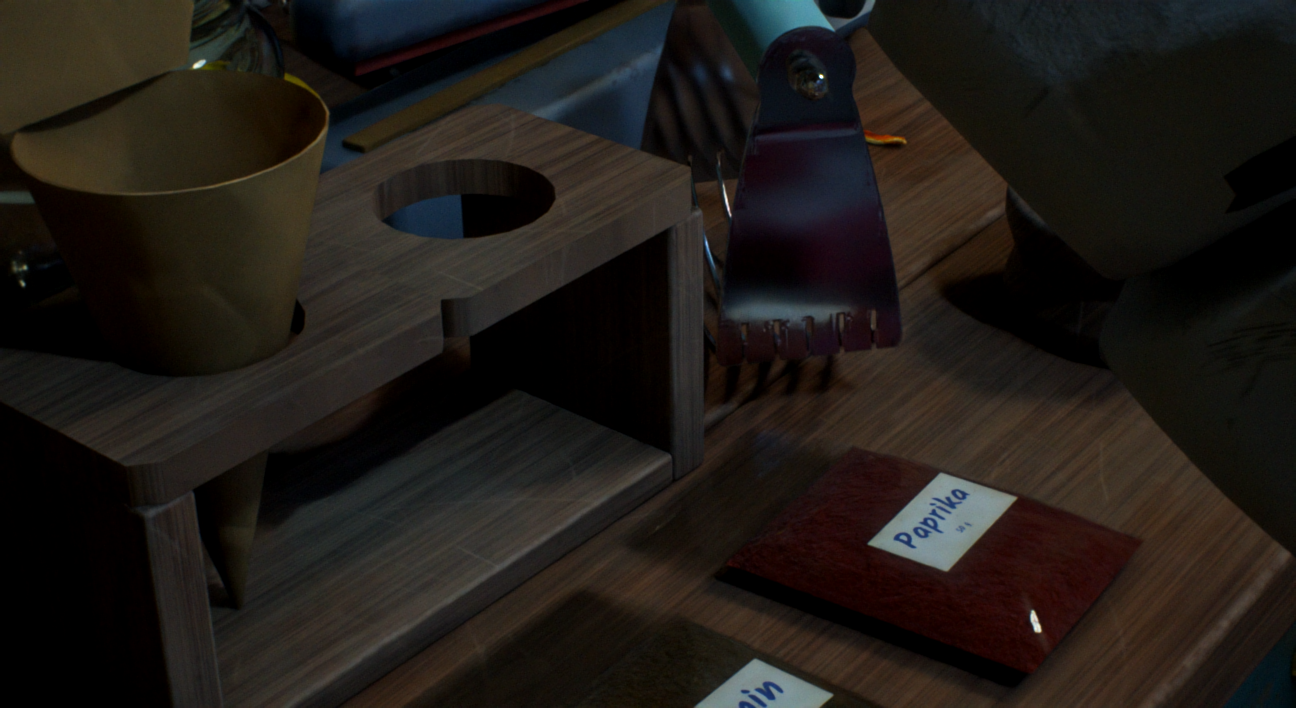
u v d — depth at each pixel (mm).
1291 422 253
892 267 752
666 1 976
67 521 581
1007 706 635
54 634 611
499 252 648
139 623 578
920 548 668
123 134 618
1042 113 250
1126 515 717
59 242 577
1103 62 245
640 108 928
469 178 706
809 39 714
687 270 702
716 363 802
